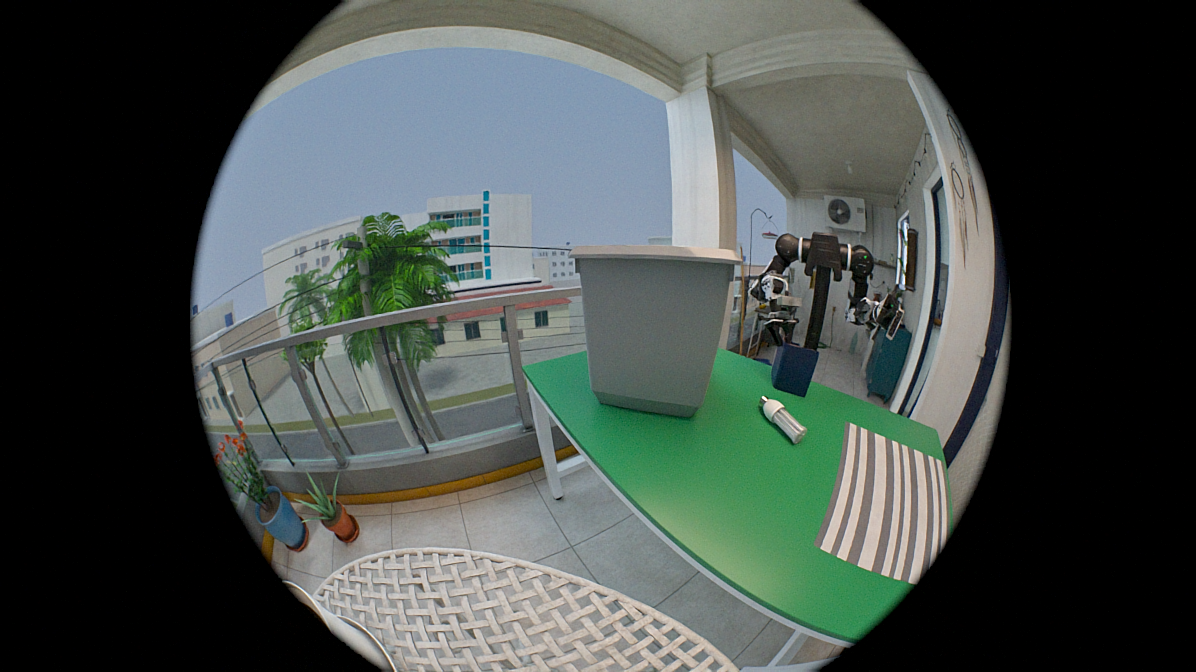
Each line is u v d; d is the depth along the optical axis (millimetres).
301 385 401
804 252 617
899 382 885
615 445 426
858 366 1805
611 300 457
